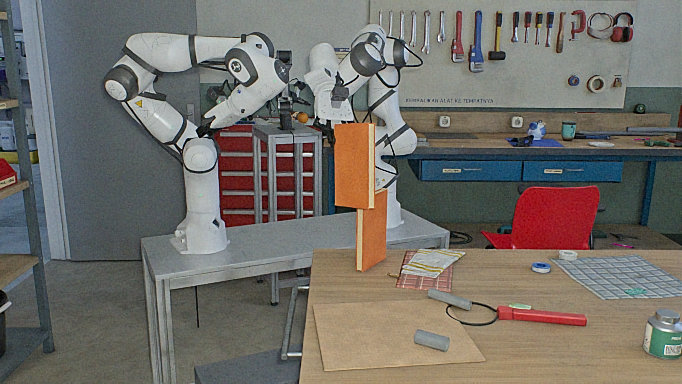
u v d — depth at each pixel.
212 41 1.693
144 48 1.637
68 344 2.868
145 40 1.641
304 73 3.979
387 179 2.193
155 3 3.577
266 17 3.884
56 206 3.889
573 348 1.257
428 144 3.456
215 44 1.696
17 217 4.948
